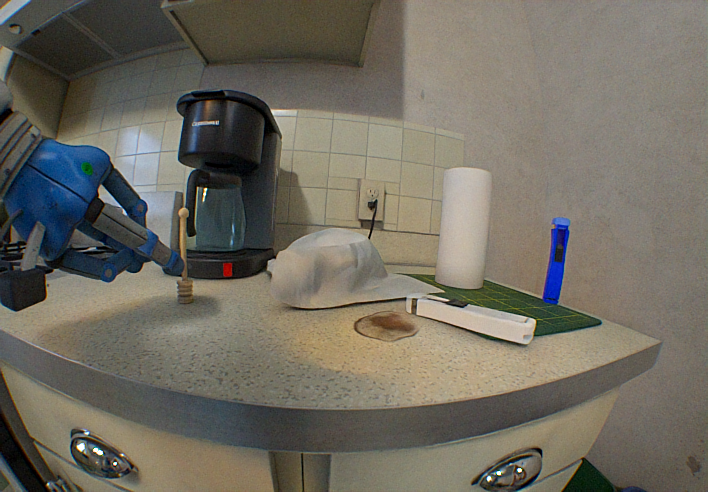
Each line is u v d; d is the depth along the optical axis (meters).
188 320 0.212
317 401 0.128
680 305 0.284
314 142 0.694
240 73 0.638
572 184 0.657
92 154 0.115
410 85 0.696
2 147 0.053
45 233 0.091
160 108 0.619
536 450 0.190
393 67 0.682
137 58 0.563
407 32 0.664
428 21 0.661
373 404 0.128
